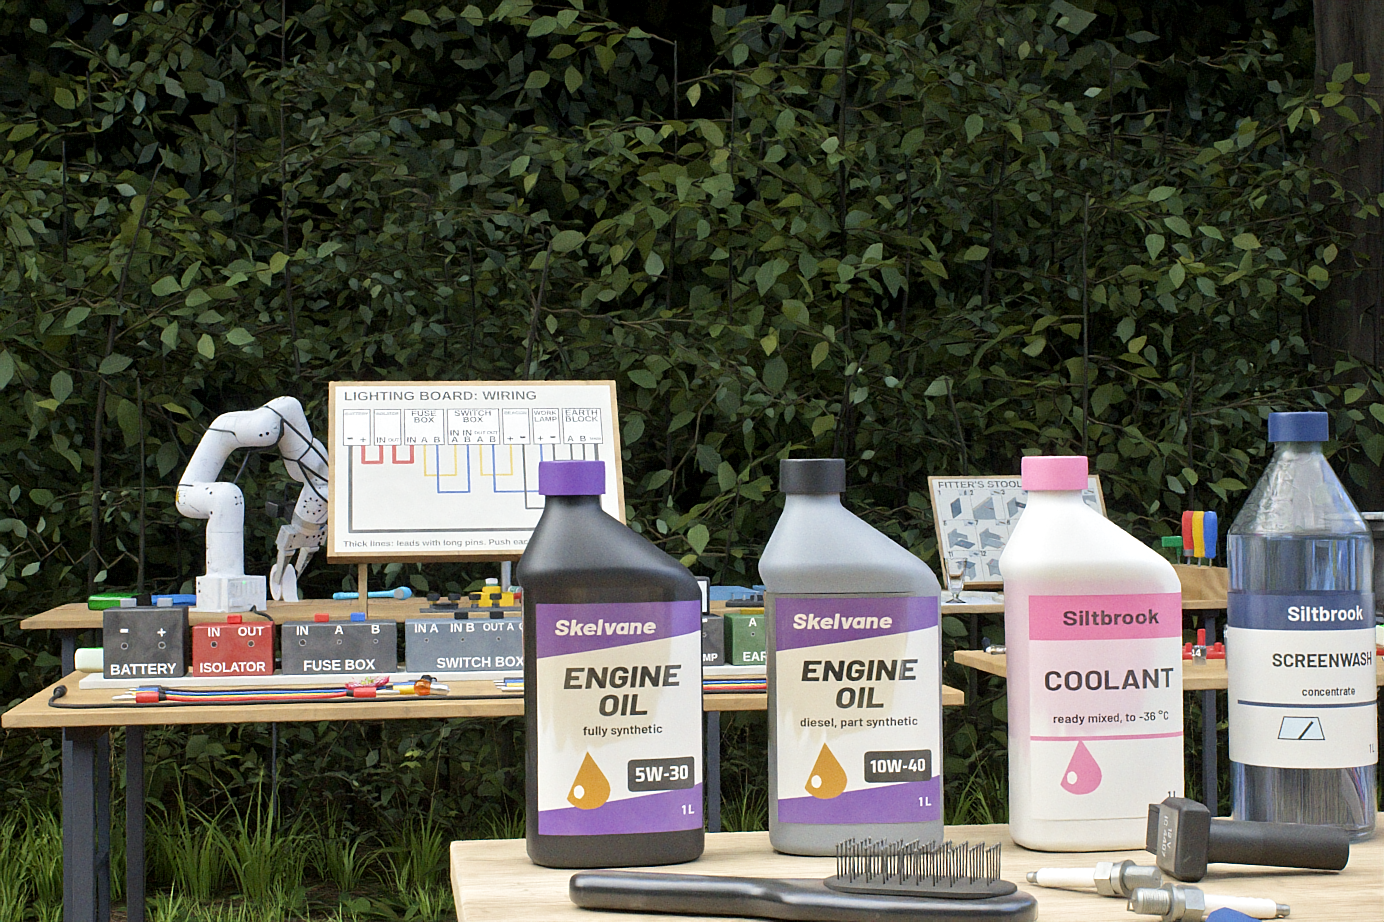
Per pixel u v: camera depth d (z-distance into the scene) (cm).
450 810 600.7
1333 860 119.4
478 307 698.2
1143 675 128.2
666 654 124.7
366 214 874.6
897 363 628.5
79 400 613.7
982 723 612.2
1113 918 108.6
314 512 522.0
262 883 541.8
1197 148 740.8
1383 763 364.0
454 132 874.0
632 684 124.1
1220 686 308.2
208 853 560.8
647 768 124.3
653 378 627.3
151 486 593.0
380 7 848.2
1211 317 679.9
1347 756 129.4
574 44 971.9
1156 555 129.2
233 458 627.1
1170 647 129.0
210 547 496.2
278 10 871.5
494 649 314.8
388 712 280.0
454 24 864.5
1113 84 757.4
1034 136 626.2
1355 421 644.2
